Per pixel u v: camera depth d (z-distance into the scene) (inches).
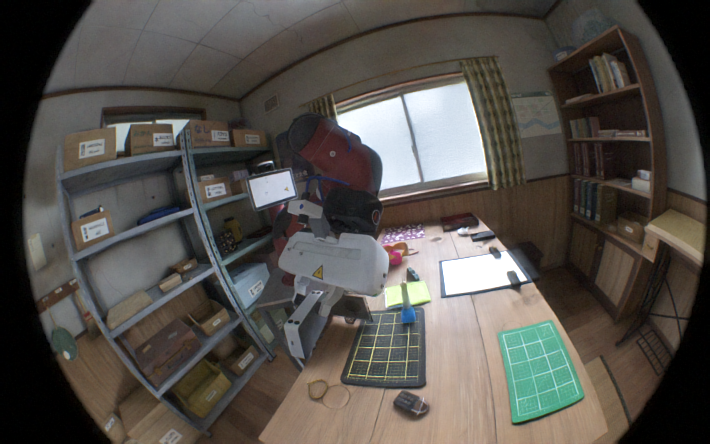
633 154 13.65
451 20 38.25
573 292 33.43
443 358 14.74
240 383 31.22
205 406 19.15
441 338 17.40
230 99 60.42
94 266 11.66
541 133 40.50
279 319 55.03
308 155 12.76
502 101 40.27
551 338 10.37
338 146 12.60
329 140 12.31
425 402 10.37
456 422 7.70
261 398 30.12
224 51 33.86
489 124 44.82
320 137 12.07
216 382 26.30
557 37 24.72
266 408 27.18
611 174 22.49
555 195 43.30
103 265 14.47
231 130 49.07
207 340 30.07
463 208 54.08
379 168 14.07
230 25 25.61
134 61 13.55
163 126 27.04
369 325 22.45
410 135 56.10
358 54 49.84
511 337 13.41
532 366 9.07
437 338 17.59
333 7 32.41
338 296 9.87
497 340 14.06
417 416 9.40
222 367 35.81
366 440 7.90
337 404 11.88
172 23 13.60
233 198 46.89
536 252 40.12
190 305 37.37
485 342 14.55
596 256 27.40
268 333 49.05
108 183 17.81
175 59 24.52
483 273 25.70
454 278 27.20
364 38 47.62
